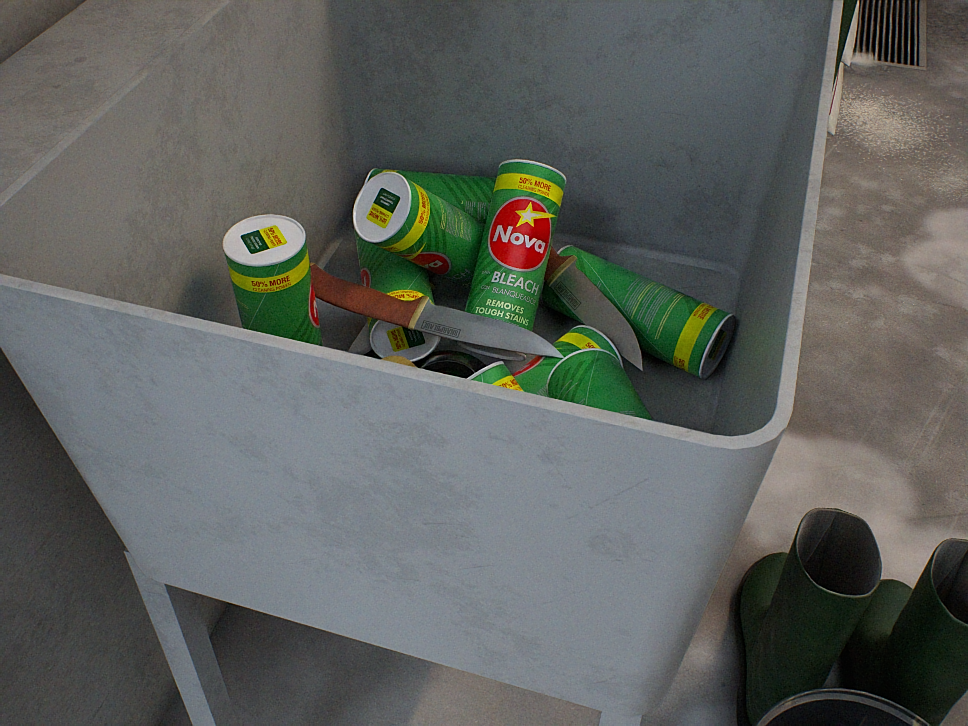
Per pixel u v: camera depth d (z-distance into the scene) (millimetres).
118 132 702
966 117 2305
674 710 1274
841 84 2216
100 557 1045
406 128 1059
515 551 595
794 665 1081
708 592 594
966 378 1699
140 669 1182
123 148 710
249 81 858
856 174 2139
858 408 1650
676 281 1033
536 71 971
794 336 521
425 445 541
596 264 949
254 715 1270
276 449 593
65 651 1019
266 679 1305
